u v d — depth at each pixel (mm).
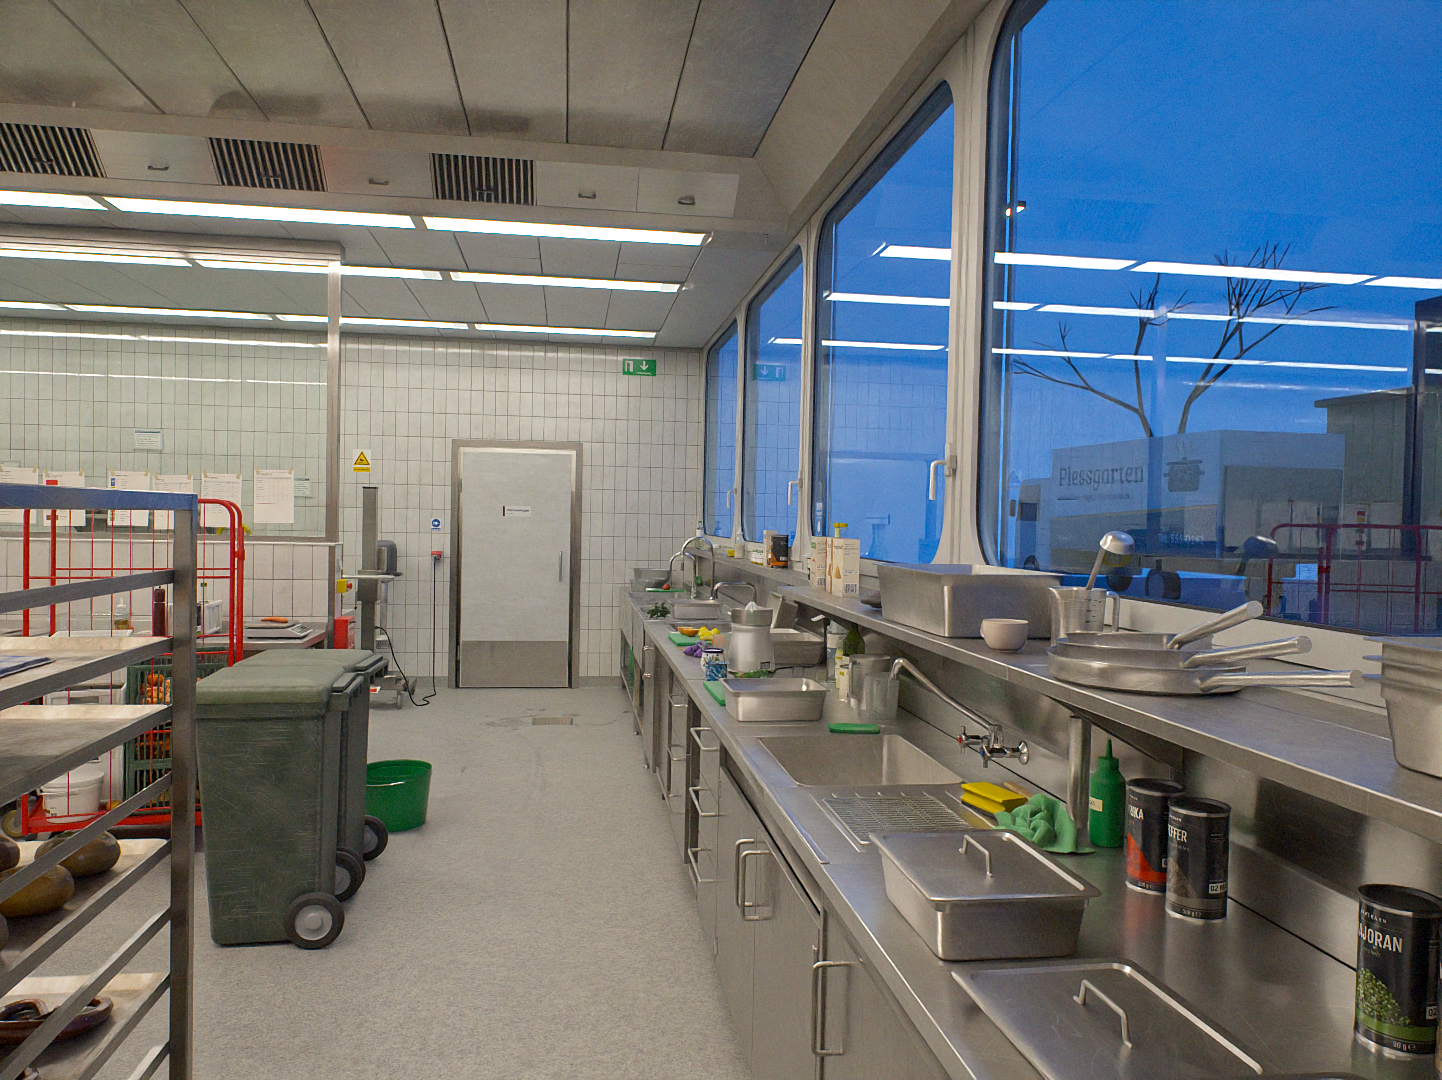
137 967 3478
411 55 4059
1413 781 1121
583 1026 3143
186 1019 1480
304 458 8832
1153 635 1715
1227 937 1630
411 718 7740
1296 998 1423
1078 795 2196
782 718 3284
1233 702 1604
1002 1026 1239
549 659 9194
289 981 3400
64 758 1153
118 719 1438
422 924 3891
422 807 5098
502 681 9139
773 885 2358
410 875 4411
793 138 4643
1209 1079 1019
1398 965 1273
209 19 3795
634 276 6559
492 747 6844
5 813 5165
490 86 4339
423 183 5105
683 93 4368
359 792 4406
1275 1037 1312
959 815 2265
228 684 3590
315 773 3652
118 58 4146
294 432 8814
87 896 1294
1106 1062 1171
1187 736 1401
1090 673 1707
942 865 1648
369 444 8906
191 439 8696
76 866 1345
